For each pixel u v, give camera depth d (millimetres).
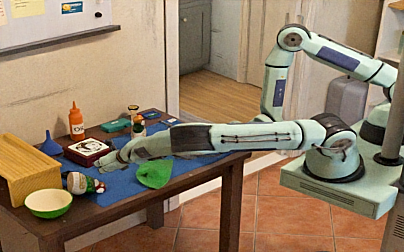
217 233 3309
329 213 3477
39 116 2688
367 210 1935
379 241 3261
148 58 2921
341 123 1894
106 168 2170
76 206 2301
